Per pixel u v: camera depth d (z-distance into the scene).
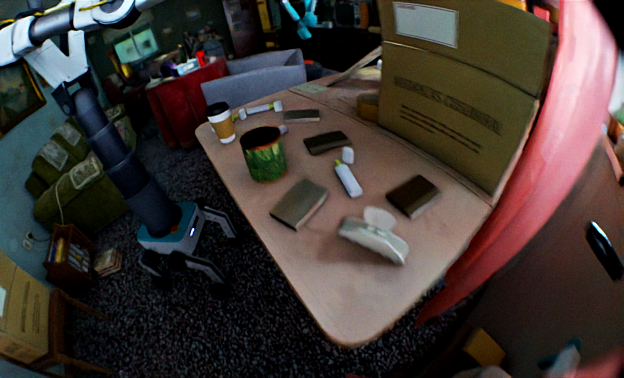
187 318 1.026
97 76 3.748
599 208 0.125
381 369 0.735
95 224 1.450
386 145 0.469
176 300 1.102
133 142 2.349
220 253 1.263
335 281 0.295
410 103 0.401
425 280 0.266
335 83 0.776
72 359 0.587
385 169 0.419
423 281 0.266
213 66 1.740
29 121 1.180
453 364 0.276
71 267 1.028
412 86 0.371
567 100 0.162
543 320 0.194
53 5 0.945
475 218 0.305
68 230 1.226
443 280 0.912
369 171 0.422
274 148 0.390
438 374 0.275
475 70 0.232
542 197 0.210
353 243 0.328
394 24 0.304
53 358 0.486
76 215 1.300
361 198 0.382
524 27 0.102
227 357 0.877
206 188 1.677
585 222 0.177
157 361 0.879
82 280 1.128
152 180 0.771
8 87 0.775
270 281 1.102
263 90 1.287
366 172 0.422
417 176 0.379
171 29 4.114
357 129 0.528
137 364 0.866
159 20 3.783
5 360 0.314
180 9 3.852
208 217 1.100
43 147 1.127
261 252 1.223
